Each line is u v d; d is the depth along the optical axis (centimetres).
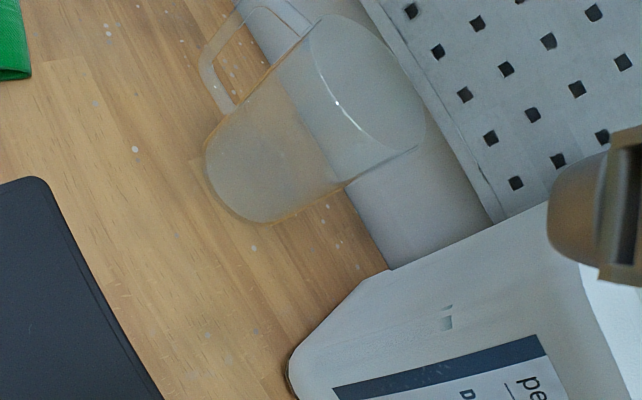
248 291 34.3
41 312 23.9
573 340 19.8
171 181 33.7
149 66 36.3
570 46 29.8
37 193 26.4
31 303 23.7
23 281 23.9
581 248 8.2
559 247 9.4
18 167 26.2
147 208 31.5
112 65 33.9
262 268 36.0
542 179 33.9
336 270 41.2
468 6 33.0
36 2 31.1
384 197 44.5
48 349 23.4
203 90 39.3
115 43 34.9
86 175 29.3
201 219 34.1
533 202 34.8
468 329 23.3
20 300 23.4
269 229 38.1
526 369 21.9
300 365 31.7
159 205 32.2
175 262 31.3
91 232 28.1
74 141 29.5
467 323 23.5
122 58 34.8
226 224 35.4
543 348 21.0
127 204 30.6
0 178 25.1
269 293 35.5
